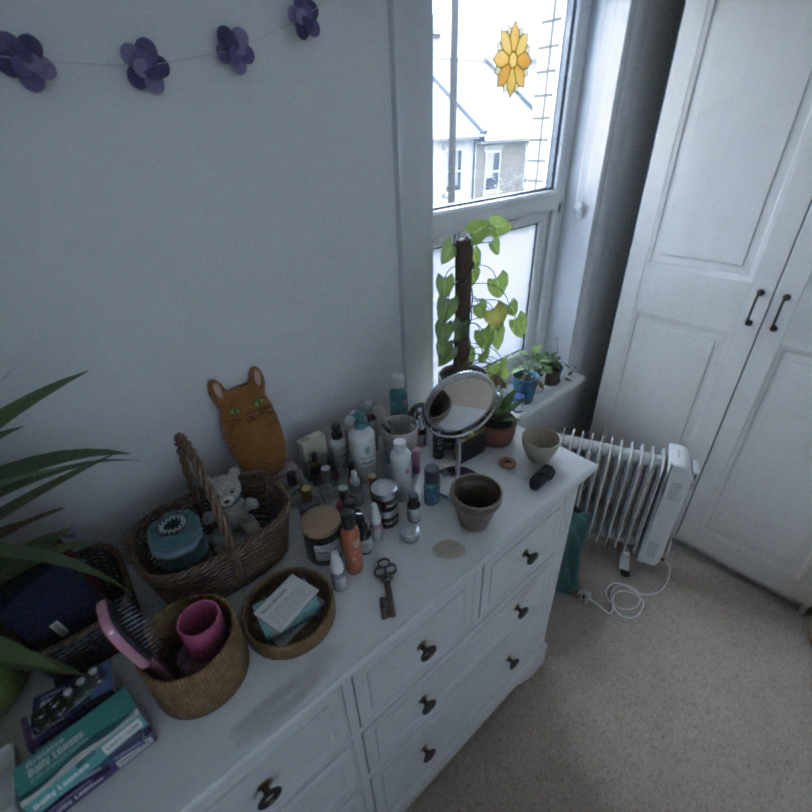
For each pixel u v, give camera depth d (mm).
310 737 803
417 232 1215
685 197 1577
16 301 743
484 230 1133
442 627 994
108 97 722
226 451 1110
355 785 1013
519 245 1832
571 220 1847
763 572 1842
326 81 931
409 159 1111
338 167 1019
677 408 1870
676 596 1900
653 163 1608
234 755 654
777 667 1641
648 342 1861
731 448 1760
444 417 1014
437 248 1540
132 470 976
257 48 829
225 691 705
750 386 1632
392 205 1153
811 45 1228
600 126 1636
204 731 682
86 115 713
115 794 620
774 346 1534
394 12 949
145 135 771
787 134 1326
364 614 838
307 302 1099
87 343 831
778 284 1485
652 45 1618
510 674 1496
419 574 909
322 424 1281
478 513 928
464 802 1346
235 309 989
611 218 1892
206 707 692
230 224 915
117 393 897
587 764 1414
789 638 1730
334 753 888
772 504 1727
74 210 747
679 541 2145
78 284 789
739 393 1668
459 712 1299
